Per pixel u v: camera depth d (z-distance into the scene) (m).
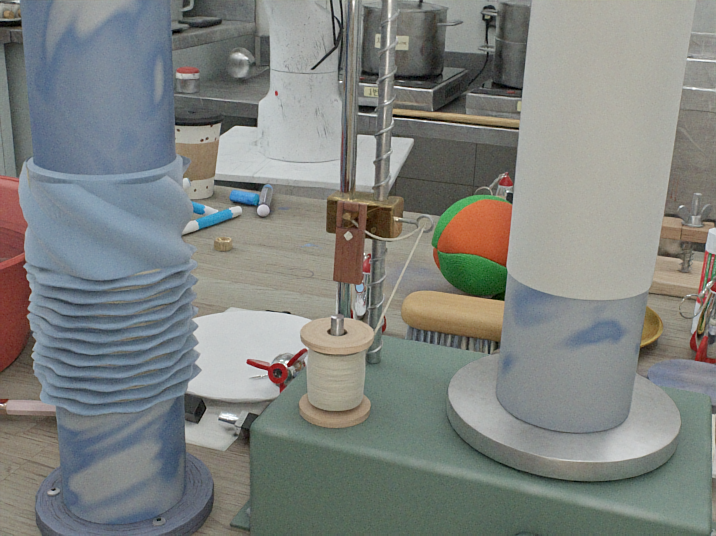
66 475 0.552
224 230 1.113
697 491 0.475
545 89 0.451
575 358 0.483
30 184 0.494
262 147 1.529
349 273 0.555
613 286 0.468
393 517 0.509
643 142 0.444
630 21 0.422
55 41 0.453
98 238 0.485
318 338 0.515
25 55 0.473
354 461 0.506
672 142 0.460
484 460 0.495
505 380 0.516
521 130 0.476
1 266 0.661
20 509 0.580
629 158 0.445
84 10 0.446
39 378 0.537
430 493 0.495
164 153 0.495
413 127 2.203
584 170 0.449
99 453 0.532
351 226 0.566
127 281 0.493
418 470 0.493
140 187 0.478
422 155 2.875
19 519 0.571
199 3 2.949
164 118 0.490
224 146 1.578
